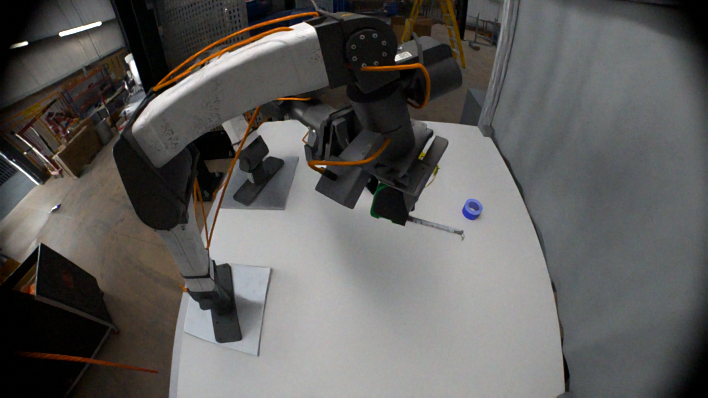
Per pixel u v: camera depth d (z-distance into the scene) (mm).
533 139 608
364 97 217
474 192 694
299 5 3251
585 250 365
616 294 233
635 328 159
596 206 339
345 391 362
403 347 425
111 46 3552
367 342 434
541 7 365
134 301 1012
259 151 607
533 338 392
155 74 857
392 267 546
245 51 148
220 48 406
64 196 1714
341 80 182
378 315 473
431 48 196
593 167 353
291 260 556
